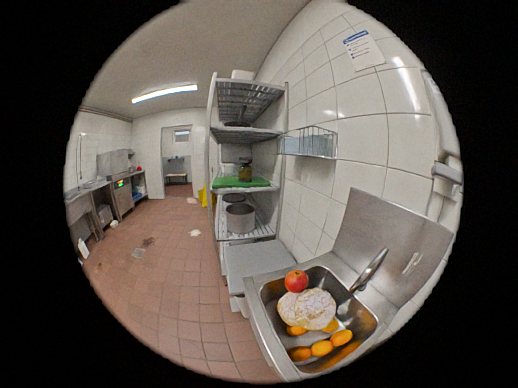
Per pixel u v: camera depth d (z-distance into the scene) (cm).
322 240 46.8
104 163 92.0
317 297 20.8
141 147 228.3
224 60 101.3
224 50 80.8
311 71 42.4
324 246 45.1
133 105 127.6
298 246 65.0
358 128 28.9
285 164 78.7
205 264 114.7
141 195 231.2
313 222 53.6
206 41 57.6
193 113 261.4
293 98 63.0
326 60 30.9
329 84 35.2
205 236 167.2
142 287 49.1
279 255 66.0
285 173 80.8
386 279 14.3
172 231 160.6
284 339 14.5
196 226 189.0
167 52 49.8
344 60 22.9
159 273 79.0
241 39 65.0
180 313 45.8
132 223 141.4
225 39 61.5
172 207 243.7
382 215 21.8
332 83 33.5
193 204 275.8
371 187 26.8
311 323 13.9
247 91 73.8
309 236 56.0
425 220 8.4
